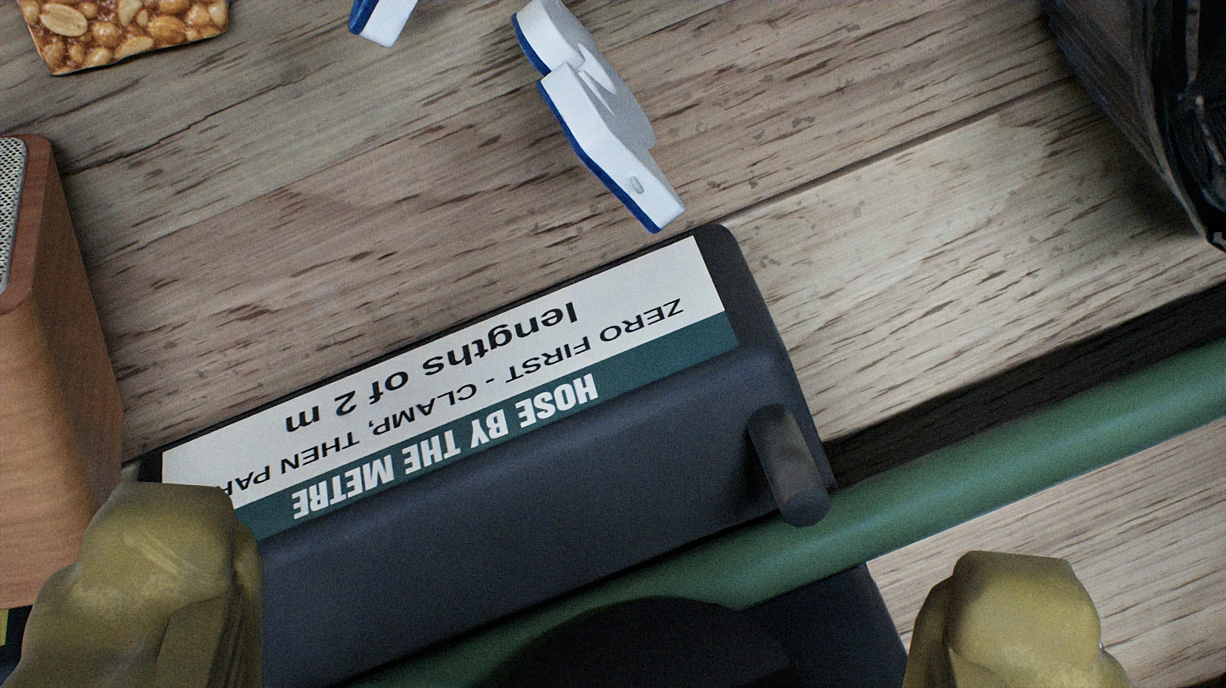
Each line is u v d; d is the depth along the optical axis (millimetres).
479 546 437
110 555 186
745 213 472
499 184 452
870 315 498
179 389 470
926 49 452
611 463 430
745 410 428
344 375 471
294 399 469
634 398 424
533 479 428
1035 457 428
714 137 456
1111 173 486
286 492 441
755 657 400
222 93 423
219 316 459
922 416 524
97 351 424
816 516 408
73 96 416
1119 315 515
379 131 437
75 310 403
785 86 451
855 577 457
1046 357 519
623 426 424
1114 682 192
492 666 435
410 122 437
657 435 427
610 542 444
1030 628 190
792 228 476
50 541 385
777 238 477
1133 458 550
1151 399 426
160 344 461
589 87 388
